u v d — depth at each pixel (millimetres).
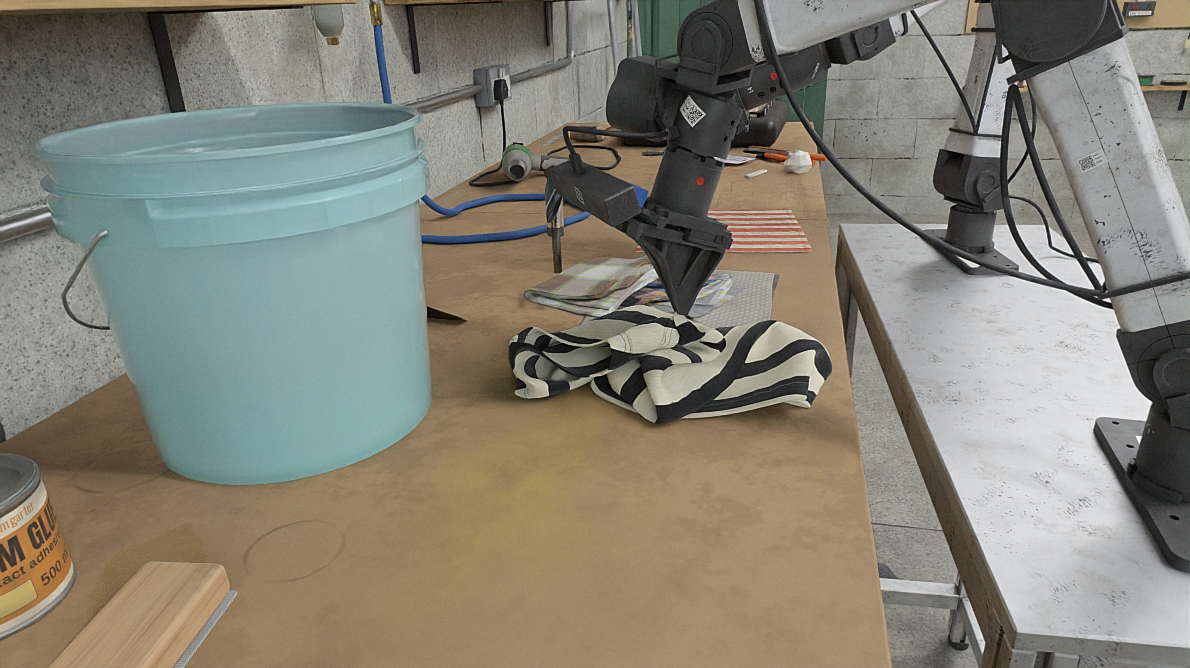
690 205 714
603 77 3176
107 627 477
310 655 490
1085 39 501
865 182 4716
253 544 594
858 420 2480
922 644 1623
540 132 2399
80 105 835
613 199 640
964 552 594
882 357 935
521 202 1592
